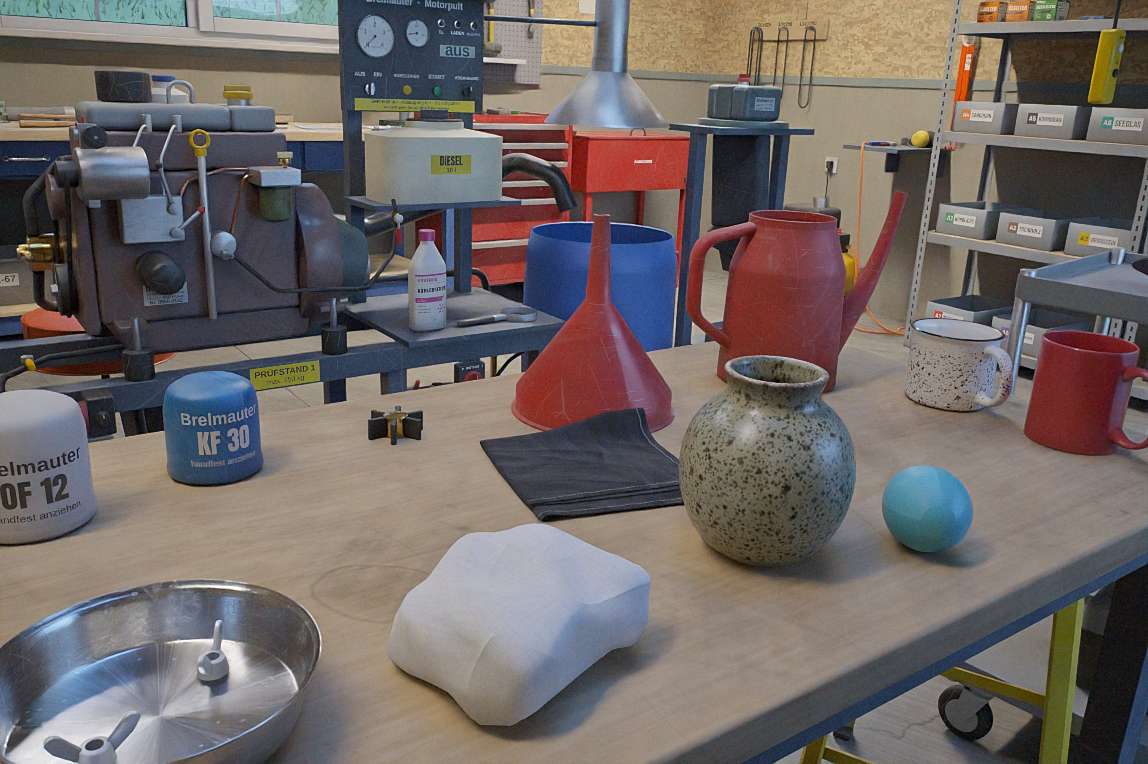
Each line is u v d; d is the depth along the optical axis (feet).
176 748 1.385
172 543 2.060
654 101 18.735
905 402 3.224
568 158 16.102
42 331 7.680
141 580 1.907
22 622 1.748
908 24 15.503
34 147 11.017
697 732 1.528
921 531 2.067
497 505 2.312
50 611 1.786
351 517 2.217
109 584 1.888
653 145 16.969
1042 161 14.014
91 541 2.054
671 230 19.898
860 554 2.143
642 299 8.975
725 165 10.410
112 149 6.056
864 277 3.377
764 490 1.911
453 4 8.401
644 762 1.456
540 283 9.103
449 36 8.461
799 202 17.904
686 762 1.503
